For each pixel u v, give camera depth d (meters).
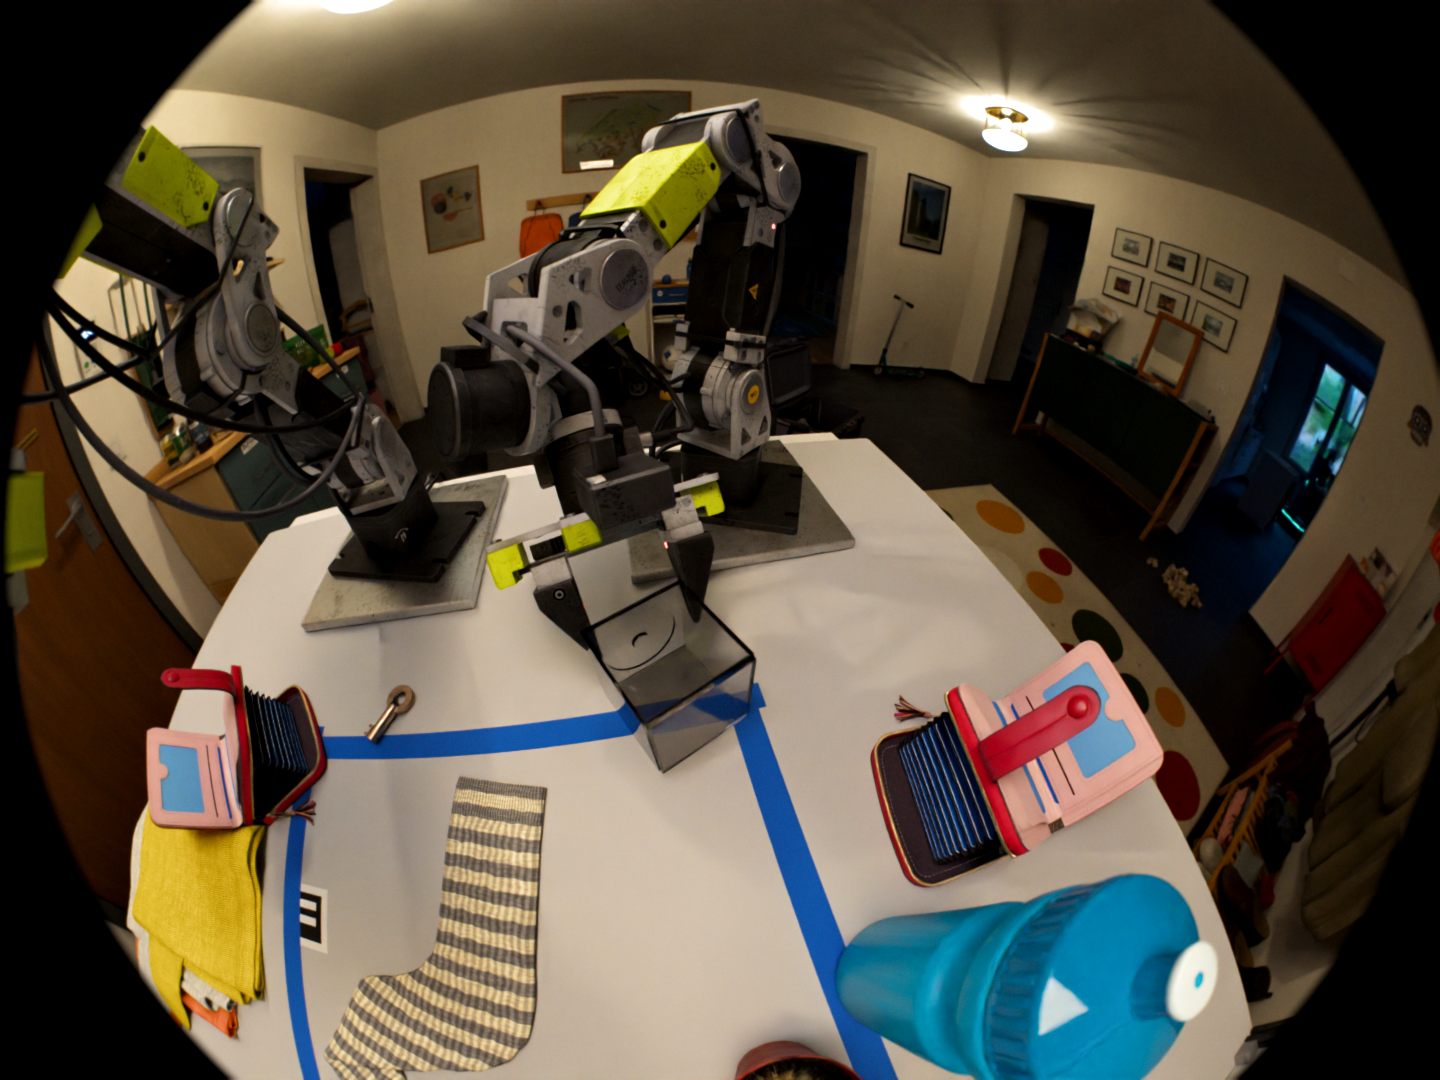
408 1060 0.064
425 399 2.773
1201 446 1.489
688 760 0.258
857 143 2.239
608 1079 0.095
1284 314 1.736
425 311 2.331
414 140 1.421
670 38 1.119
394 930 0.135
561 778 0.240
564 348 0.196
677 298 2.567
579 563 0.397
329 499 1.138
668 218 0.208
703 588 0.283
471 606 0.341
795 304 6.772
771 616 0.357
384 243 1.821
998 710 0.247
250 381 0.127
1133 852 0.170
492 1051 0.091
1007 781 0.175
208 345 0.086
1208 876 0.413
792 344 1.998
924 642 0.337
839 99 1.911
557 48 1.040
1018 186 2.247
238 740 0.135
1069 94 0.819
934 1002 0.073
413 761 0.229
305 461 0.237
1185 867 0.141
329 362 0.211
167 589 0.517
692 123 0.208
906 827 0.219
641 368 0.318
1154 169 1.024
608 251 0.184
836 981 0.143
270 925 0.089
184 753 0.113
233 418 0.143
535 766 0.244
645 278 0.212
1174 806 0.731
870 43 1.032
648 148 0.218
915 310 3.399
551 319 0.181
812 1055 0.090
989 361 3.543
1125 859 0.168
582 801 0.230
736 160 0.211
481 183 1.866
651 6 0.787
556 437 0.236
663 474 0.199
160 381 0.397
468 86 1.172
